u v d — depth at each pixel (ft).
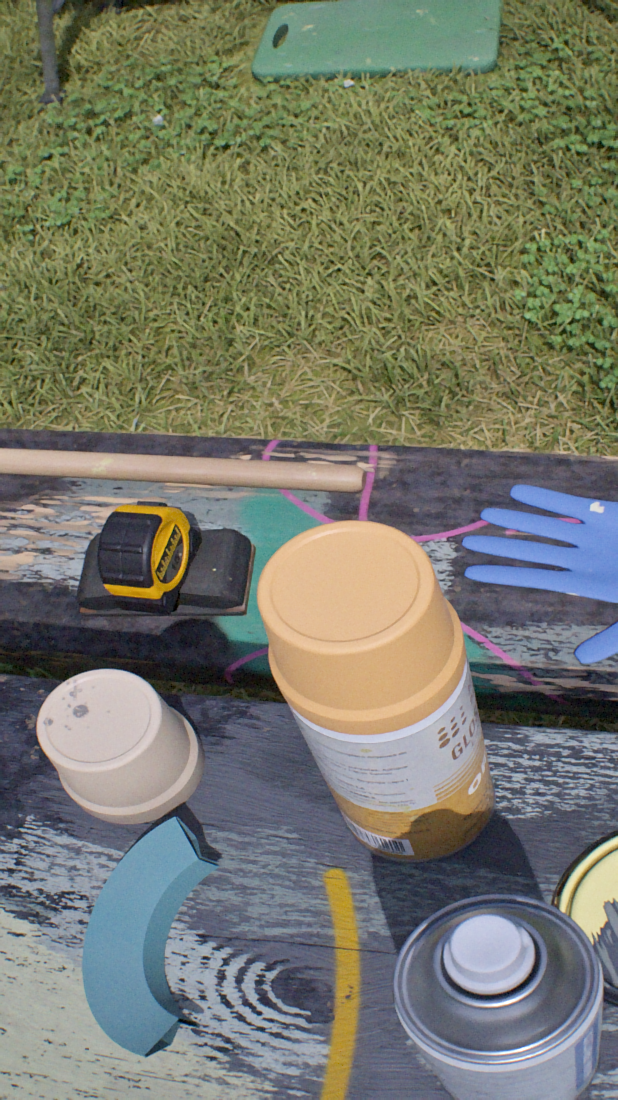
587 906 1.830
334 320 5.995
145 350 6.068
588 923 1.814
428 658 1.489
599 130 6.513
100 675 2.006
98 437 3.911
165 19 7.930
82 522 3.729
